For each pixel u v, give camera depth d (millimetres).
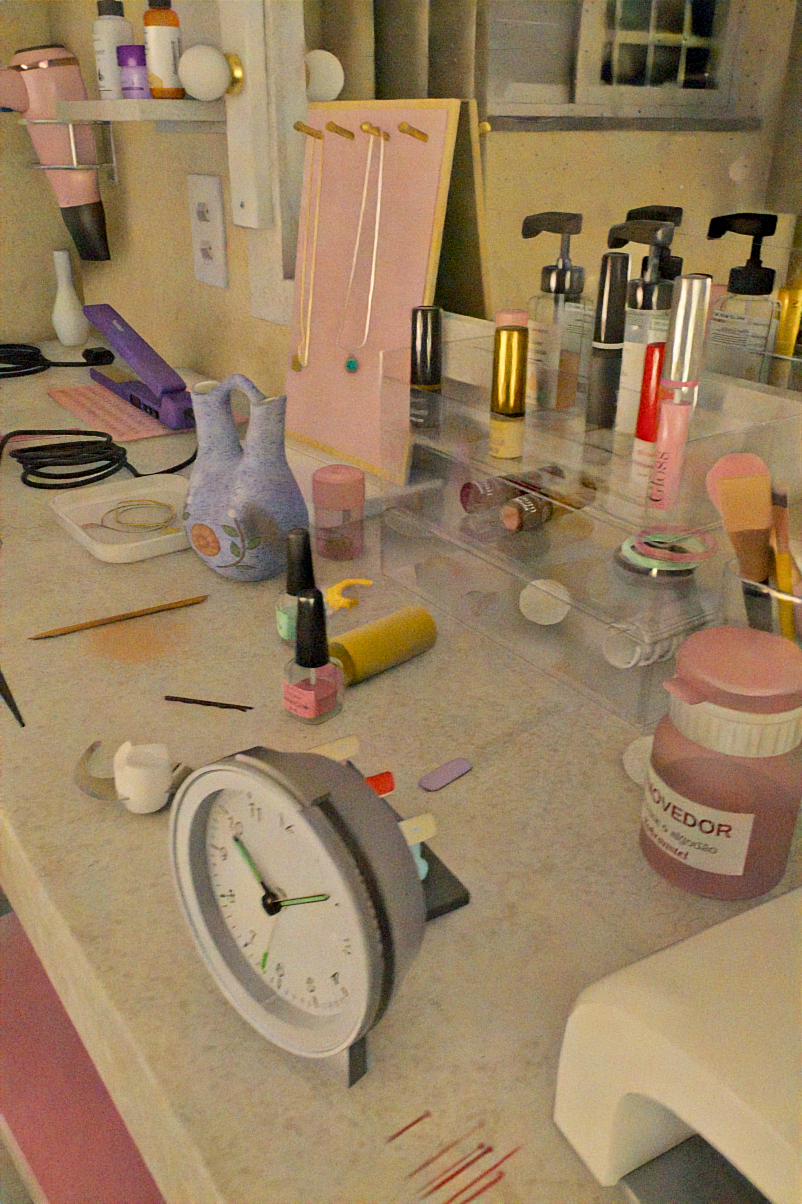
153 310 1298
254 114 883
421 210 732
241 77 872
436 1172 293
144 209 1241
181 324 1239
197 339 1212
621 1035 260
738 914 301
